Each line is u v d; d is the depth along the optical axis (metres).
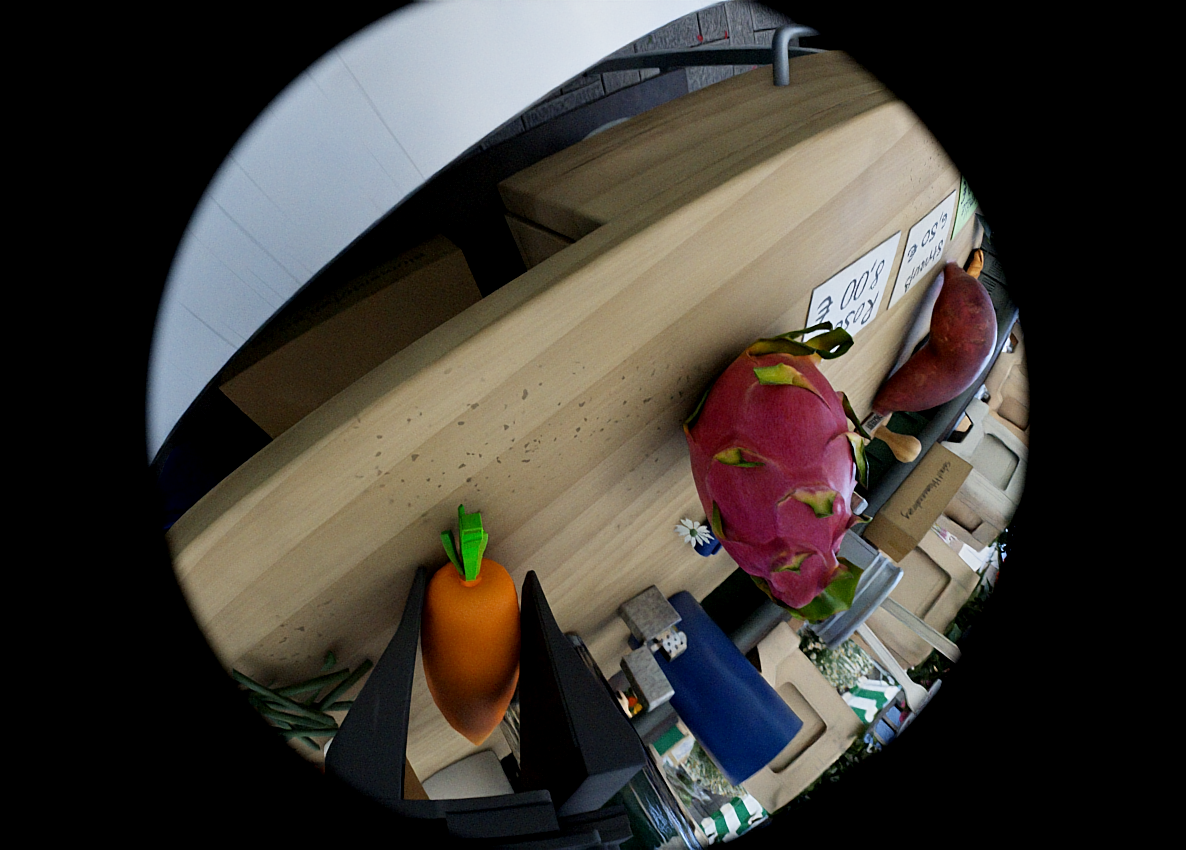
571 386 0.141
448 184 0.514
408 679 0.106
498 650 0.138
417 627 0.122
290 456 0.101
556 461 0.159
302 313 0.472
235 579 0.104
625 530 0.231
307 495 0.105
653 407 0.177
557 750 0.114
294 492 0.102
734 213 0.138
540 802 0.088
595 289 0.123
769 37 0.929
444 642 0.132
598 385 0.148
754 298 0.174
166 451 0.464
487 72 0.107
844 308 0.234
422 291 0.483
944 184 0.237
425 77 0.100
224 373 0.420
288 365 0.436
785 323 0.203
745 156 0.141
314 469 0.102
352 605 0.139
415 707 0.214
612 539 0.228
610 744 0.107
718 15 0.822
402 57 0.093
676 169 0.154
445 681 0.136
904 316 0.326
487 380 0.119
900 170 0.189
